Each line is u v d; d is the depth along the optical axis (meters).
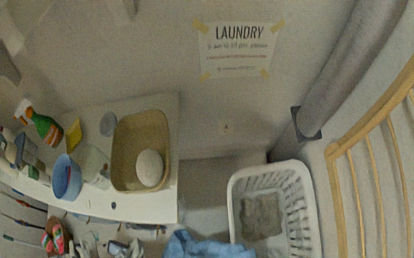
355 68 0.267
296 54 0.392
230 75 0.446
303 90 0.517
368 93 0.297
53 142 0.381
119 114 0.448
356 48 0.242
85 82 0.379
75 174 0.341
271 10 0.296
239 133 0.736
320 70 0.437
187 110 0.562
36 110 0.395
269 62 0.414
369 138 0.303
